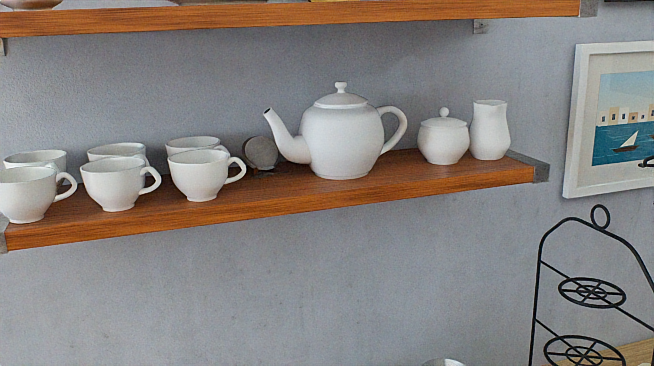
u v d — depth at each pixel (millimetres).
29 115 915
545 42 1166
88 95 934
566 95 1215
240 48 988
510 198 1241
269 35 997
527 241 1286
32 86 906
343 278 1167
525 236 1280
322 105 918
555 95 1207
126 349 1067
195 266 1066
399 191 915
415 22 1071
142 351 1078
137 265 1032
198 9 683
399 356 1261
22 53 890
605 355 1422
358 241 1155
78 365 1047
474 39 1117
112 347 1058
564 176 1257
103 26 657
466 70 1129
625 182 1293
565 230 1311
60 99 923
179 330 1089
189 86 979
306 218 1108
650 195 1362
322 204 881
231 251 1079
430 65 1103
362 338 1219
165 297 1064
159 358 1092
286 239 1107
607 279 1391
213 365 1130
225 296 1099
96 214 810
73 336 1030
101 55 925
